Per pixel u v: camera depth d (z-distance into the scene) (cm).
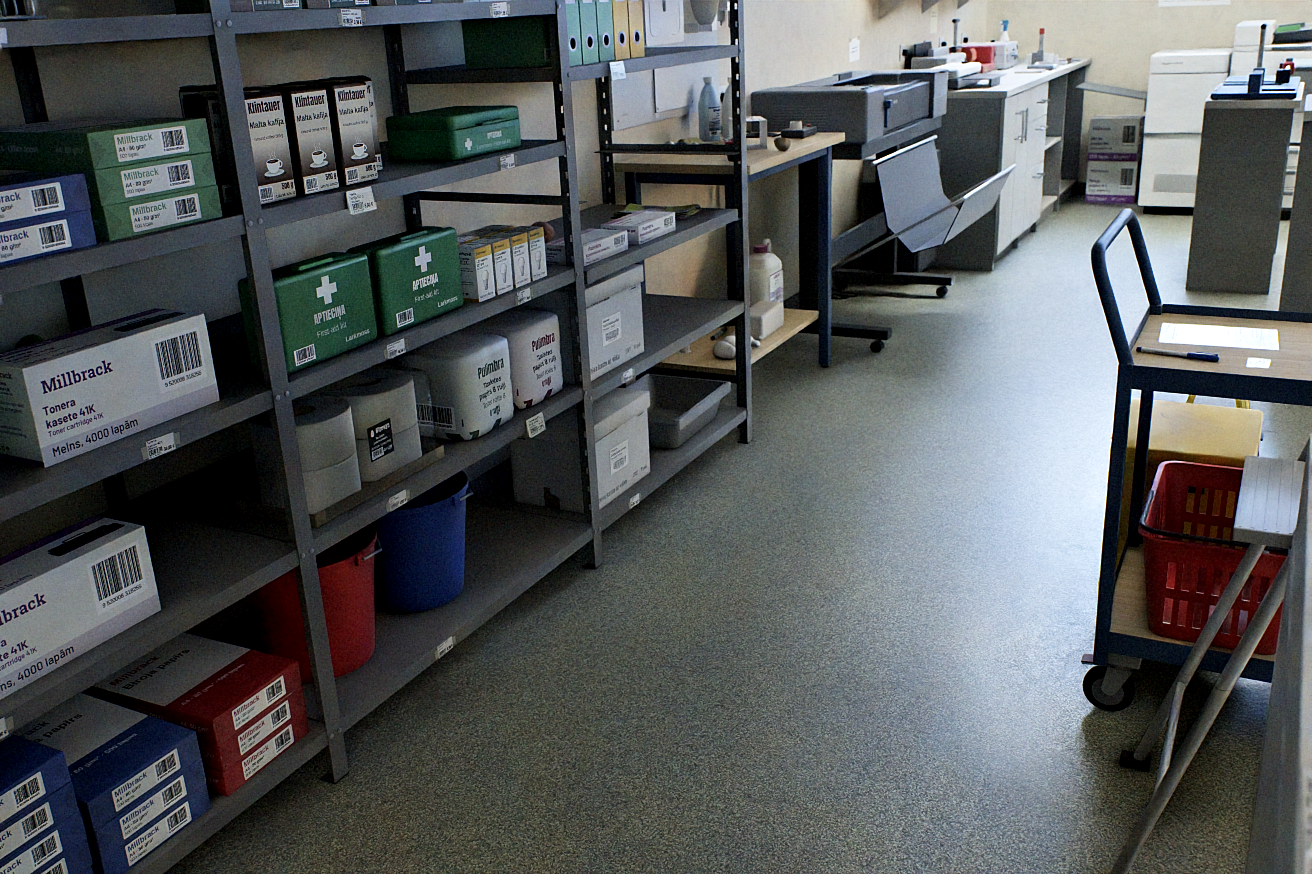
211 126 201.8
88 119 197.5
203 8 193.3
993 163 600.7
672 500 355.7
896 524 332.4
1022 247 670.6
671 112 425.3
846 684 257.0
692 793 224.3
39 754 179.5
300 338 213.8
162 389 190.8
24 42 159.1
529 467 323.1
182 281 247.6
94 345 179.8
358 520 229.6
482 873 206.2
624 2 299.3
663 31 387.2
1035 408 417.1
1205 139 539.8
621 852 209.6
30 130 181.4
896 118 493.8
